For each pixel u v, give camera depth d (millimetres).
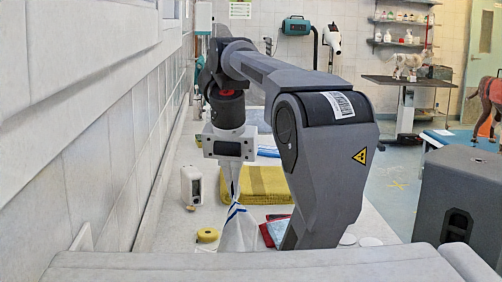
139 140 872
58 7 272
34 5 231
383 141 4823
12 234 287
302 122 351
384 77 4757
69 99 361
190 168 1127
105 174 584
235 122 651
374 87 5997
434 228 2190
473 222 1997
